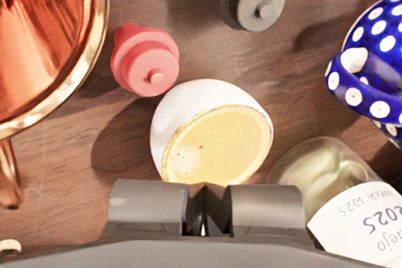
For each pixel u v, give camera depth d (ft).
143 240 0.317
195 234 0.609
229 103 0.853
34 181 0.976
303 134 1.220
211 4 0.903
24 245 1.064
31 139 0.918
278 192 0.464
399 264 0.971
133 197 0.455
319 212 1.103
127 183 0.467
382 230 1.022
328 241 1.070
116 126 0.977
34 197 0.999
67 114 0.917
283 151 1.227
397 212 1.055
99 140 0.980
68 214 1.062
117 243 0.317
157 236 0.324
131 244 0.318
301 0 0.979
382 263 0.984
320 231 1.090
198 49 0.948
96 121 0.951
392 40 0.942
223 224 0.499
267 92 1.087
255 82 1.056
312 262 0.320
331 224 1.075
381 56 0.950
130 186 0.464
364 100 0.848
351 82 0.859
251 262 0.320
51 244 1.094
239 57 0.999
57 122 0.918
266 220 0.451
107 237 0.416
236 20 0.800
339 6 1.027
